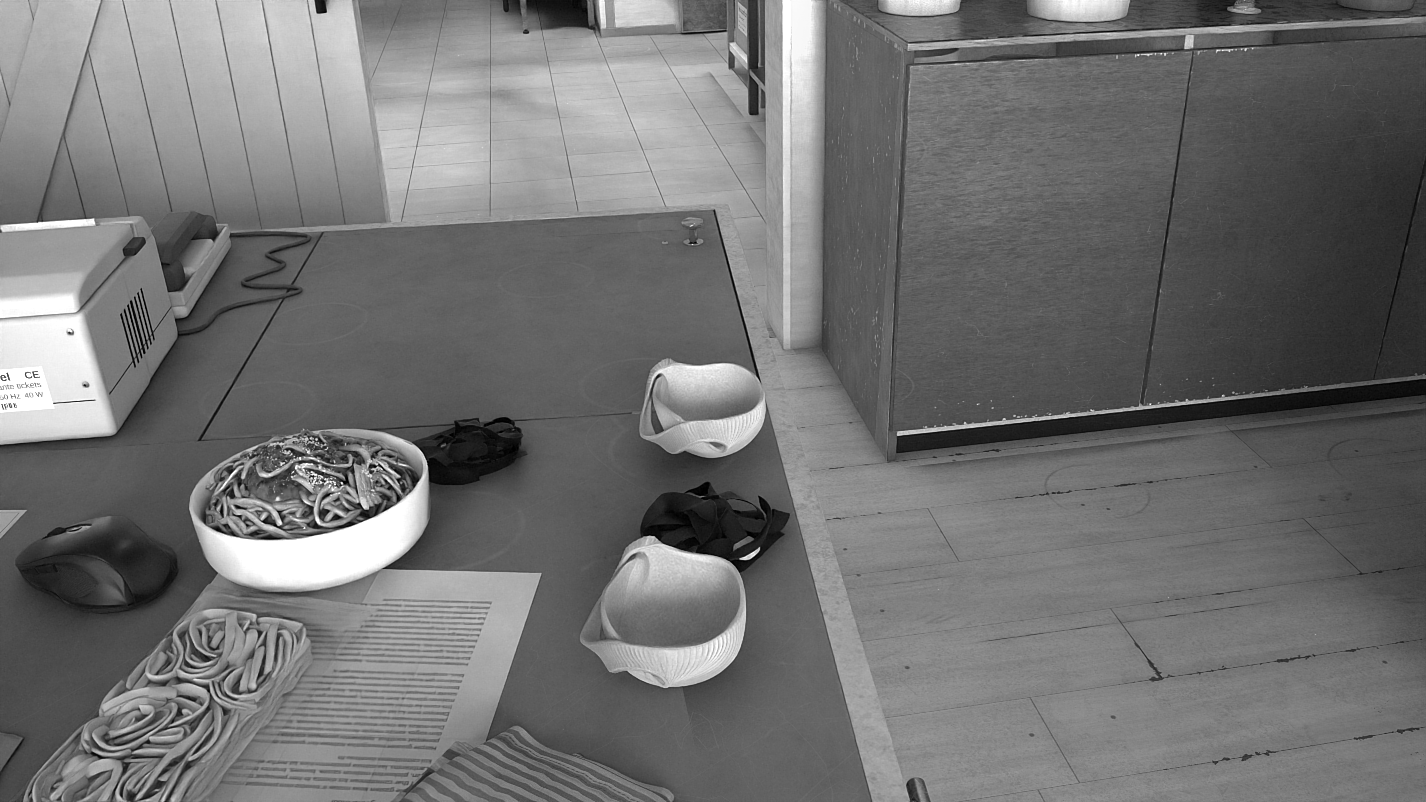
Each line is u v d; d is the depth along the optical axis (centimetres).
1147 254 248.2
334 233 135.3
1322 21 230.7
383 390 100.1
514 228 135.0
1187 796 175.6
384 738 63.6
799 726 63.7
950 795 177.5
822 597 73.6
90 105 254.9
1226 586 220.1
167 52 252.7
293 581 72.7
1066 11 232.1
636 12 691.7
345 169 269.9
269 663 65.1
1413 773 177.8
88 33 247.0
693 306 113.9
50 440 93.3
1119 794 176.5
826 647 69.4
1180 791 176.6
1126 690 196.3
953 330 248.9
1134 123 234.6
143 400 99.8
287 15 253.4
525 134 511.6
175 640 67.1
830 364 306.7
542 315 113.0
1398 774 177.7
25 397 91.2
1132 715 191.1
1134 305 253.2
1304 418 274.9
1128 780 178.9
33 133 254.0
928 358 250.9
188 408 98.2
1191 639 207.2
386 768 61.6
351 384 101.3
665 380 91.4
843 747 62.2
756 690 66.3
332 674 68.3
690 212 138.1
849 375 288.5
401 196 440.6
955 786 179.0
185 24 250.8
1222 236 249.1
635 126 517.7
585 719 64.6
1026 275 245.9
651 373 91.1
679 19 697.2
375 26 750.8
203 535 73.6
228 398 99.6
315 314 114.9
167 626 72.7
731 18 602.2
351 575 73.8
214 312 114.9
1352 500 244.1
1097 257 246.6
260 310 116.2
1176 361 261.3
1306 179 246.3
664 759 61.8
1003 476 256.5
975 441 268.2
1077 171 237.2
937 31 227.8
